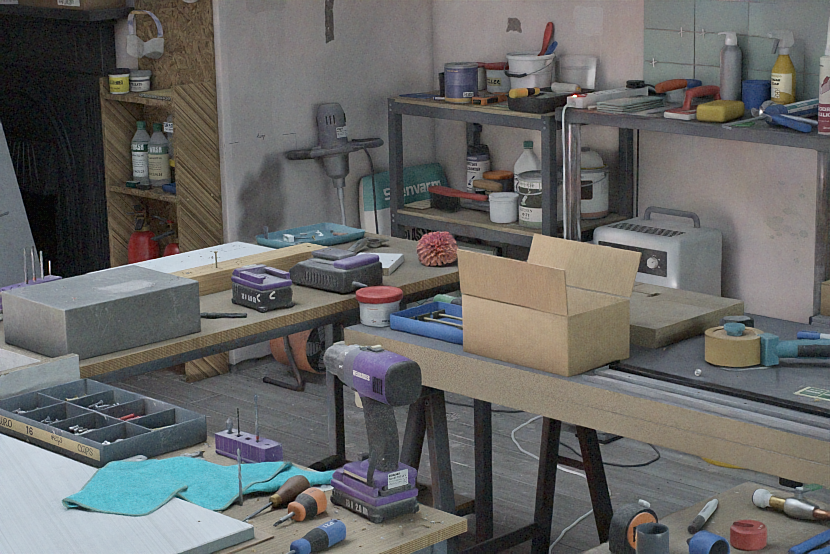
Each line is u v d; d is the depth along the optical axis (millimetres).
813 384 3213
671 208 6072
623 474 5183
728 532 2751
